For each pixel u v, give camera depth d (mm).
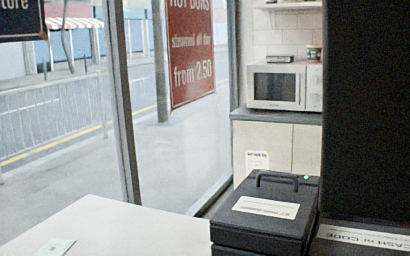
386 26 236
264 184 497
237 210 426
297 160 1843
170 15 1542
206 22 1902
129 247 691
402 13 227
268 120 1851
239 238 394
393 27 234
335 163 311
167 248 685
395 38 238
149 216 816
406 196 297
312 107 1847
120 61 1212
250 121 1899
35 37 891
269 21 2203
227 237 401
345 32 251
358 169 304
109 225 778
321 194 336
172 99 1622
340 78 270
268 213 414
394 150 281
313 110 1849
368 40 247
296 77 1841
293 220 395
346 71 266
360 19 242
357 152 296
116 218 810
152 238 722
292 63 1928
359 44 251
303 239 361
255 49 2294
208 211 2022
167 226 769
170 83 1593
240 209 428
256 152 1932
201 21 1842
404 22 230
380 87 260
